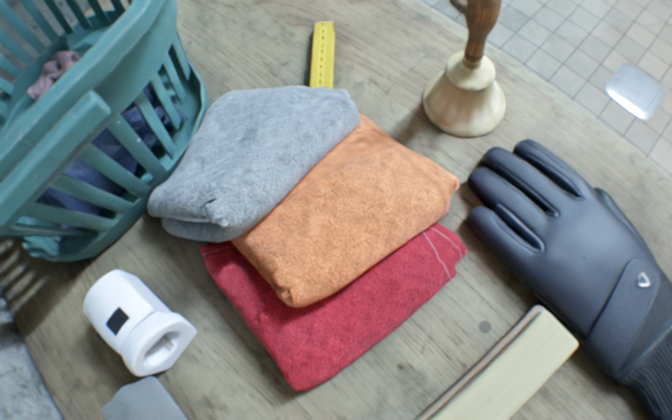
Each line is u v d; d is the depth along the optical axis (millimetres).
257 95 392
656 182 340
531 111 385
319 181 327
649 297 279
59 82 224
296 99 366
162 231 401
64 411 349
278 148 321
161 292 379
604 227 306
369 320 312
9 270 417
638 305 279
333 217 308
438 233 335
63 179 283
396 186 319
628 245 298
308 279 290
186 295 374
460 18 1400
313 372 305
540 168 344
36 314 391
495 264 341
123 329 299
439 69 418
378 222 306
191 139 390
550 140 372
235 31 483
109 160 312
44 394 357
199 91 451
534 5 1378
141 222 409
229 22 490
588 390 291
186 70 421
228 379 341
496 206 339
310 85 414
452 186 349
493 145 379
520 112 387
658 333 273
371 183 319
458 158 380
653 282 283
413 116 403
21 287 406
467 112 370
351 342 309
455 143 386
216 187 307
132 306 309
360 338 310
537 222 322
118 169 329
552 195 328
